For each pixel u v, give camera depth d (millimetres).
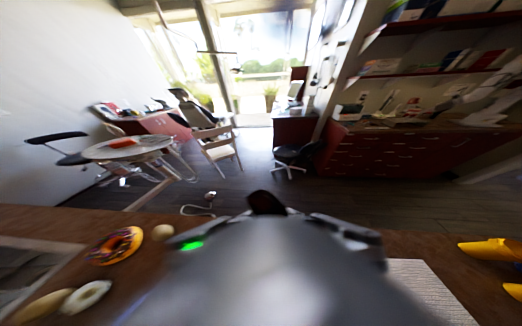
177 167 1971
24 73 1184
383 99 1133
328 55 1224
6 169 1122
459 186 1374
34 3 1218
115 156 827
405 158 1139
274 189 1471
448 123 951
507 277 226
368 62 869
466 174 1341
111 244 291
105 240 285
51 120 1337
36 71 1243
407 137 949
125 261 276
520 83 947
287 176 1658
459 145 941
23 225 365
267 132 3120
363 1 736
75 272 264
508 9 616
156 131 2050
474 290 215
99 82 1684
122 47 1916
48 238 328
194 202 1365
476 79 963
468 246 256
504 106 788
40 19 1252
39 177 1282
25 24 1179
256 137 2874
